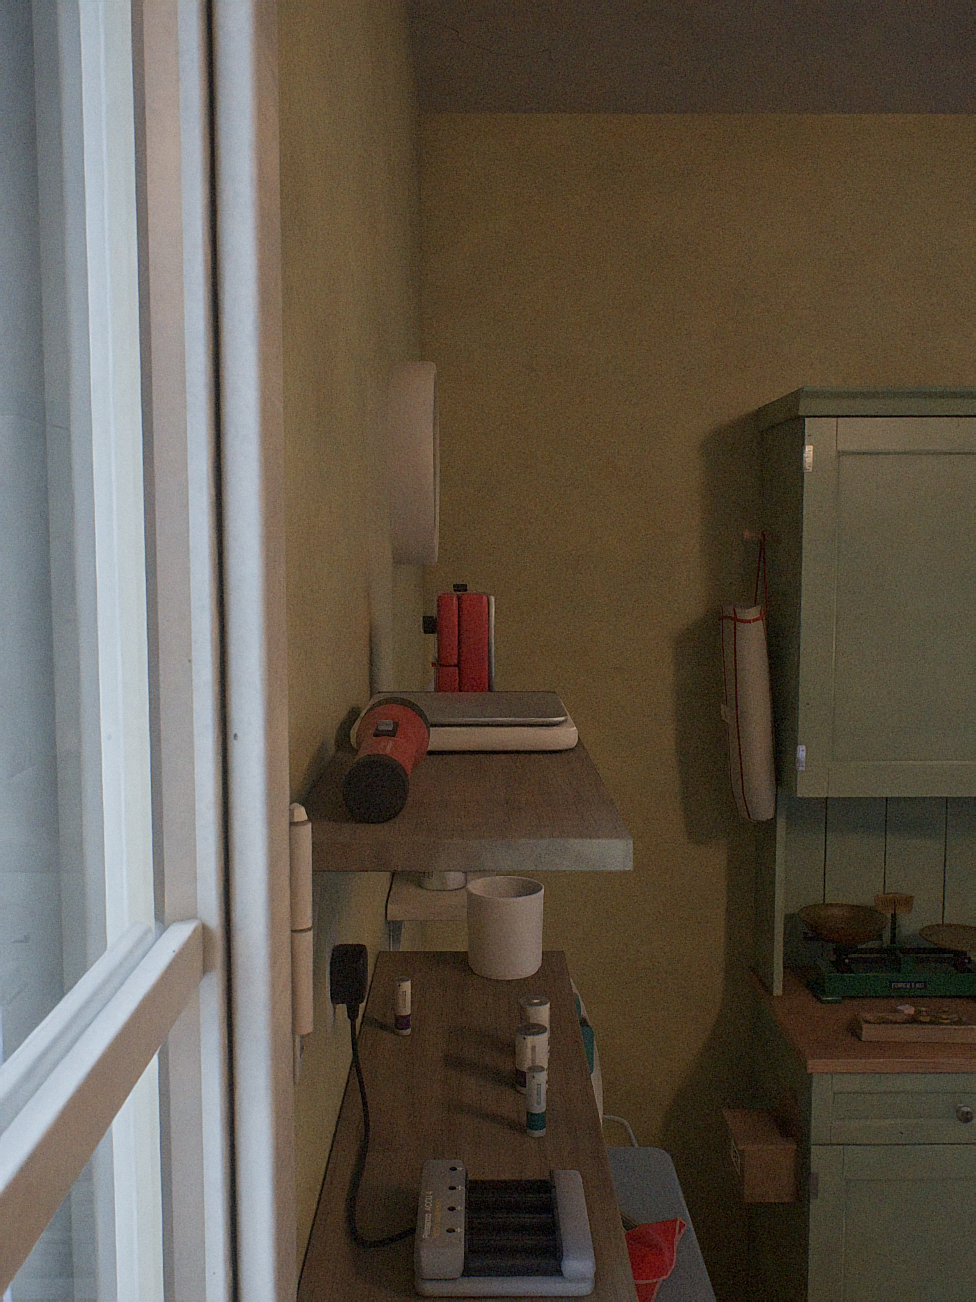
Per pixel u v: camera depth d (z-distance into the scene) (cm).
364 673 115.2
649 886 245.5
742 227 234.0
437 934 246.1
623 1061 248.7
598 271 234.6
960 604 211.2
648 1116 249.8
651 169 233.0
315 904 70.4
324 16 85.6
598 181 233.1
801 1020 218.3
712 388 236.7
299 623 73.2
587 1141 88.8
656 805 244.0
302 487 74.5
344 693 97.8
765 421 230.2
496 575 239.7
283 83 67.4
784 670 220.9
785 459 220.0
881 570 210.6
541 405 236.8
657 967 247.0
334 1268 73.3
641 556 239.5
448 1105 94.5
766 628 234.6
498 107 228.6
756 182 233.3
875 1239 206.7
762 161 232.9
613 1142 250.2
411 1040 106.8
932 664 212.1
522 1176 83.9
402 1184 82.9
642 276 234.7
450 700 98.8
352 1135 89.7
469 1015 112.4
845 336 236.0
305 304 75.9
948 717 212.9
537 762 86.5
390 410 145.3
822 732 212.3
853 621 211.3
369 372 121.0
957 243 234.5
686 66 209.0
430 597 240.0
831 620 210.6
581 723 242.4
